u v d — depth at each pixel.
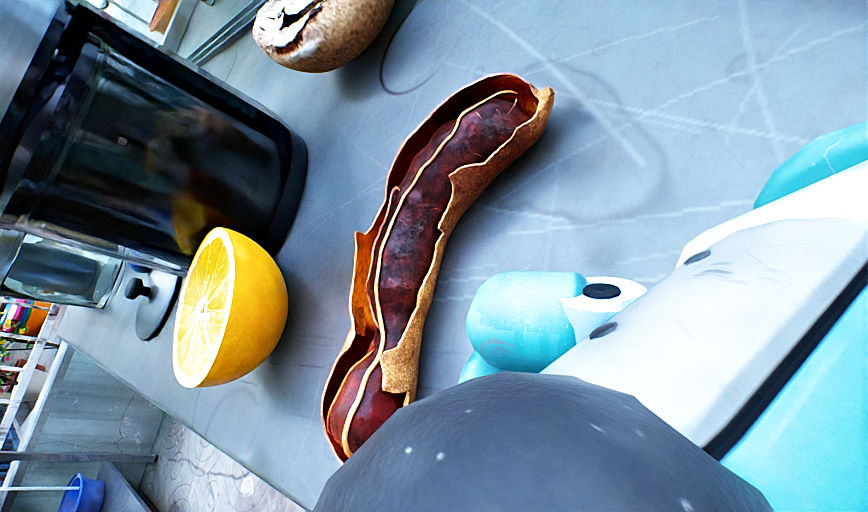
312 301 0.227
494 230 0.164
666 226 0.124
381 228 0.169
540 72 0.175
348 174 0.244
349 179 0.242
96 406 2.141
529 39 0.185
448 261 0.174
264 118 0.291
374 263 0.165
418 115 0.219
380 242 0.164
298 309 0.233
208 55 0.526
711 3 0.137
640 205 0.131
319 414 0.195
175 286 0.355
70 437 2.070
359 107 0.260
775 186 0.052
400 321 0.158
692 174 0.124
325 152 0.270
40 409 1.998
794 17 0.120
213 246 0.222
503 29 0.198
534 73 0.177
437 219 0.163
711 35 0.134
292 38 0.237
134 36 0.247
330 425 0.148
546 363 0.088
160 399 0.311
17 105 0.191
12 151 0.192
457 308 0.164
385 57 0.259
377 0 0.237
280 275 0.222
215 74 0.497
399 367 0.148
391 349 0.149
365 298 0.177
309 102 0.308
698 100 0.130
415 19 0.251
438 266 0.164
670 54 0.141
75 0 0.239
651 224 0.127
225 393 0.255
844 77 0.108
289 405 0.211
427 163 0.158
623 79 0.149
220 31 0.530
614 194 0.138
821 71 0.112
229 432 0.238
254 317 0.197
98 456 2.045
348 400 0.146
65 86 0.190
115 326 0.438
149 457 2.189
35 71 0.194
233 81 0.443
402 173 0.181
